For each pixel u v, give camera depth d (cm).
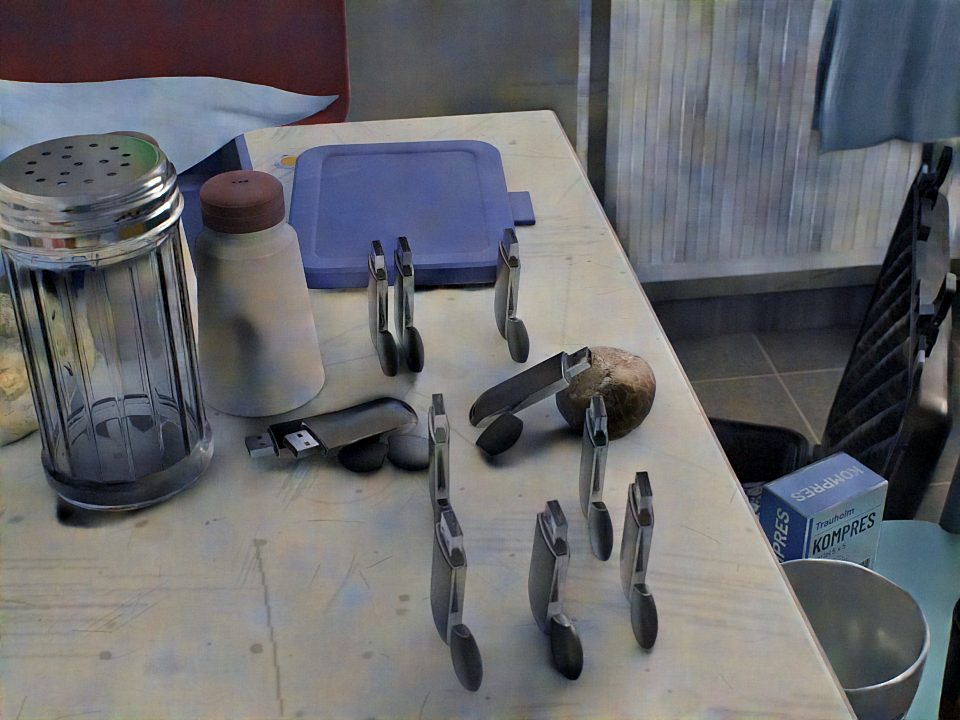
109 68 122.7
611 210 198.2
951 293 121.6
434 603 52.8
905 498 124.0
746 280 217.3
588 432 56.5
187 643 53.9
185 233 77.1
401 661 52.9
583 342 73.1
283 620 54.9
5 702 51.3
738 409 202.3
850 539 96.9
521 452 64.6
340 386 69.7
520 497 61.6
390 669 52.5
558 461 63.9
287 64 123.0
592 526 57.1
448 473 57.7
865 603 86.9
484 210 84.6
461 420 66.9
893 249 163.4
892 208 201.0
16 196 54.1
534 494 61.8
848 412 162.7
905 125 185.2
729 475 62.9
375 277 68.4
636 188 193.3
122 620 55.1
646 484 51.9
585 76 187.5
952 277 123.5
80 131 79.4
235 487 62.5
